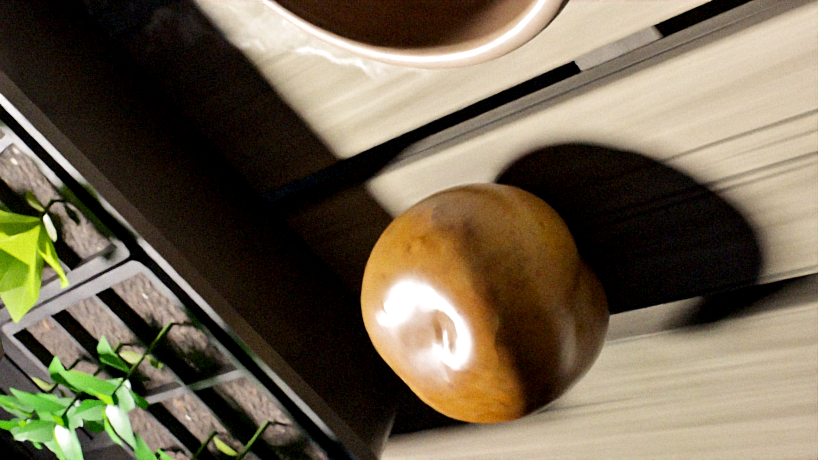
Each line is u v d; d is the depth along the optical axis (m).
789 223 0.437
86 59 0.559
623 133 0.449
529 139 0.476
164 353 0.614
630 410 0.557
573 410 0.580
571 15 0.426
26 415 0.670
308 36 0.503
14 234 0.549
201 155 0.580
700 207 0.454
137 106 0.567
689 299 0.519
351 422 0.582
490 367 0.456
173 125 0.576
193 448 0.671
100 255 0.575
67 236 0.592
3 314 0.676
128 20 1.532
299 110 0.538
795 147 0.414
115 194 0.540
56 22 0.555
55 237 0.577
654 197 0.463
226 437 0.649
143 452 0.621
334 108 0.525
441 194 0.473
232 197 0.583
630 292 0.505
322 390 0.577
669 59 0.420
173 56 0.559
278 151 0.566
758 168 0.428
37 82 0.539
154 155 0.564
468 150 0.499
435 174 0.519
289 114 0.543
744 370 0.500
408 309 0.468
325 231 0.588
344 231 0.580
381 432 0.593
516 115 0.482
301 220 0.593
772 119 0.411
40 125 0.529
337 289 0.603
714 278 0.474
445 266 0.455
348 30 0.329
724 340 0.494
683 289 0.487
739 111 0.416
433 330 0.466
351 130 0.529
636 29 0.416
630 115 0.442
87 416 0.573
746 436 0.527
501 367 0.456
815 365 0.477
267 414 0.604
